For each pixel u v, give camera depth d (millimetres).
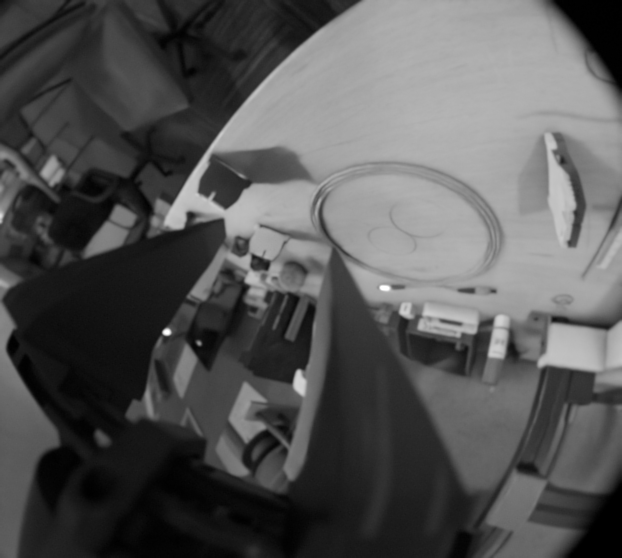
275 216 260
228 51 587
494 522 58
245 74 699
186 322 2235
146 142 1271
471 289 191
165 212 604
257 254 291
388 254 229
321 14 353
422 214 146
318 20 380
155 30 461
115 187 1146
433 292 258
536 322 156
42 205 1150
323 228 241
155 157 1456
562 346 99
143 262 56
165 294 70
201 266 84
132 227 1639
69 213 1115
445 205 124
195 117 1050
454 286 215
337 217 209
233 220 322
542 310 136
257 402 652
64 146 1726
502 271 141
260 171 186
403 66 57
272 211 251
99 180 1154
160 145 1421
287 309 592
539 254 93
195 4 351
